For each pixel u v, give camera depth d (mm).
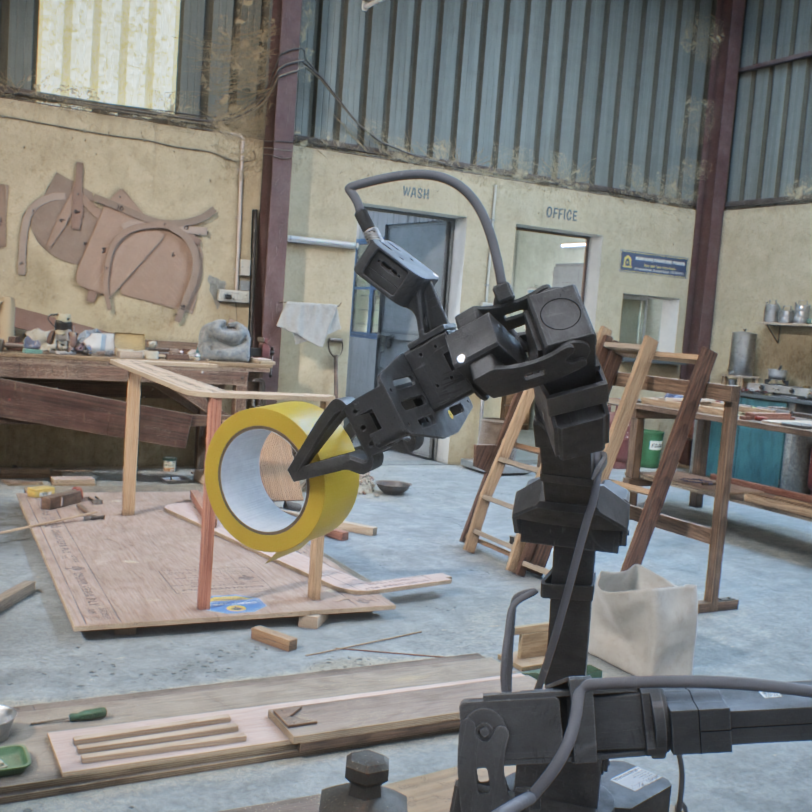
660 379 4622
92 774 2403
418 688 3086
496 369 631
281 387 7593
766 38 9028
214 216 7193
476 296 8341
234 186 7238
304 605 3818
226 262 7275
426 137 8057
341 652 3507
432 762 2681
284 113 7139
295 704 2889
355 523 5511
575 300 646
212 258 7221
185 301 7118
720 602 4405
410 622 3916
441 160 8140
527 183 8457
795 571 5318
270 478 6293
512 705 574
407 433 621
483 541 5173
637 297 9304
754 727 564
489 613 4119
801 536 6333
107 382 6963
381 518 5926
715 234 9274
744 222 9078
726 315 9243
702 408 6277
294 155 7431
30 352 5883
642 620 3474
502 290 657
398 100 7900
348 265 7745
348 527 5498
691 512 6927
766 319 8630
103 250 6824
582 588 968
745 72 9232
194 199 7109
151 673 3176
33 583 3932
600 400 667
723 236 9297
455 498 6796
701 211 9421
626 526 855
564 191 8650
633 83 9002
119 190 6829
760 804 2575
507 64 8344
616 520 849
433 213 8107
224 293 7243
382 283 670
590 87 8779
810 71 8631
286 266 7501
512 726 571
